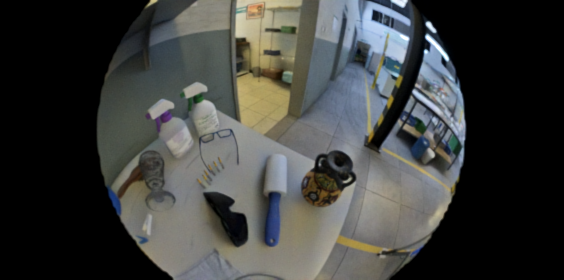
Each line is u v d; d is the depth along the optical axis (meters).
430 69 4.718
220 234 0.205
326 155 0.221
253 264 0.164
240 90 2.632
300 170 0.359
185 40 0.326
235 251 0.182
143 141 0.323
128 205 0.146
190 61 0.395
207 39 0.404
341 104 2.566
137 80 0.230
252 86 2.822
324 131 1.839
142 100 0.278
